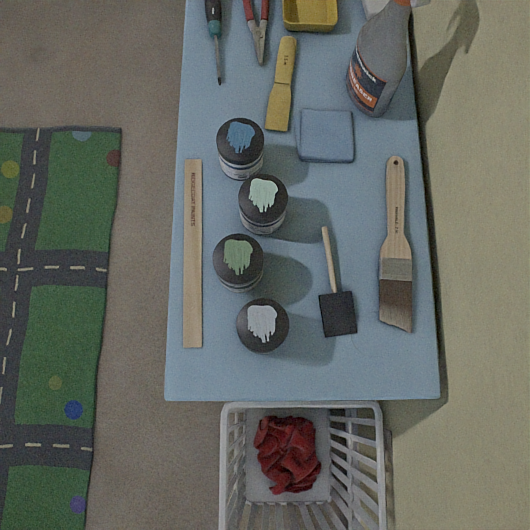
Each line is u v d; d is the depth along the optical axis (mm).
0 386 1414
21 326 1461
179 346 687
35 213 1554
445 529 698
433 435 760
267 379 680
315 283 717
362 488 1250
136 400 1426
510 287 534
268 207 662
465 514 633
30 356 1440
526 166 501
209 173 756
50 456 1369
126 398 1426
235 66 807
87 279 1500
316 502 1363
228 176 748
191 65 805
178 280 711
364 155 773
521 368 508
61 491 1343
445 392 716
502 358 549
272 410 1428
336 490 1381
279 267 722
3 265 1506
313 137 770
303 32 829
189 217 733
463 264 660
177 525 1342
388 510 1003
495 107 568
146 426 1408
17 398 1407
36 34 1736
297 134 772
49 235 1537
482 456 591
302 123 775
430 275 727
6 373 1424
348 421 1201
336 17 805
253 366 684
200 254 719
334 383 682
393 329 704
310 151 762
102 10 1771
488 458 575
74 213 1558
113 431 1401
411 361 693
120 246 1543
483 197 601
